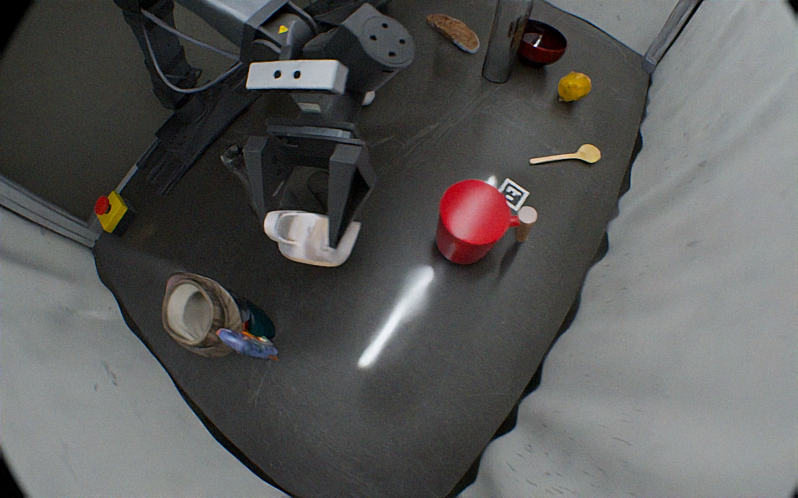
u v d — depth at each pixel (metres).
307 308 0.445
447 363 0.421
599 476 0.180
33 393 0.142
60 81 0.802
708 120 0.286
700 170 0.258
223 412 0.393
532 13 0.690
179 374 0.408
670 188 0.317
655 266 0.279
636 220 0.396
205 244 0.477
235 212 0.495
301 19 0.255
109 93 1.150
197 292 0.344
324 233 0.310
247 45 0.250
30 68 0.582
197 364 0.415
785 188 0.116
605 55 0.641
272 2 0.233
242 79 0.576
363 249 0.473
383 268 0.463
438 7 0.683
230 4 0.213
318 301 0.448
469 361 0.422
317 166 0.335
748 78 0.196
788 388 0.069
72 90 0.905
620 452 0.168
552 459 0.258
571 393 0.312
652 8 0.513
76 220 0.425
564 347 0.383
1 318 0.149
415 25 0.651
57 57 0.705
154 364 0.394
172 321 0.306
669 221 0.306
